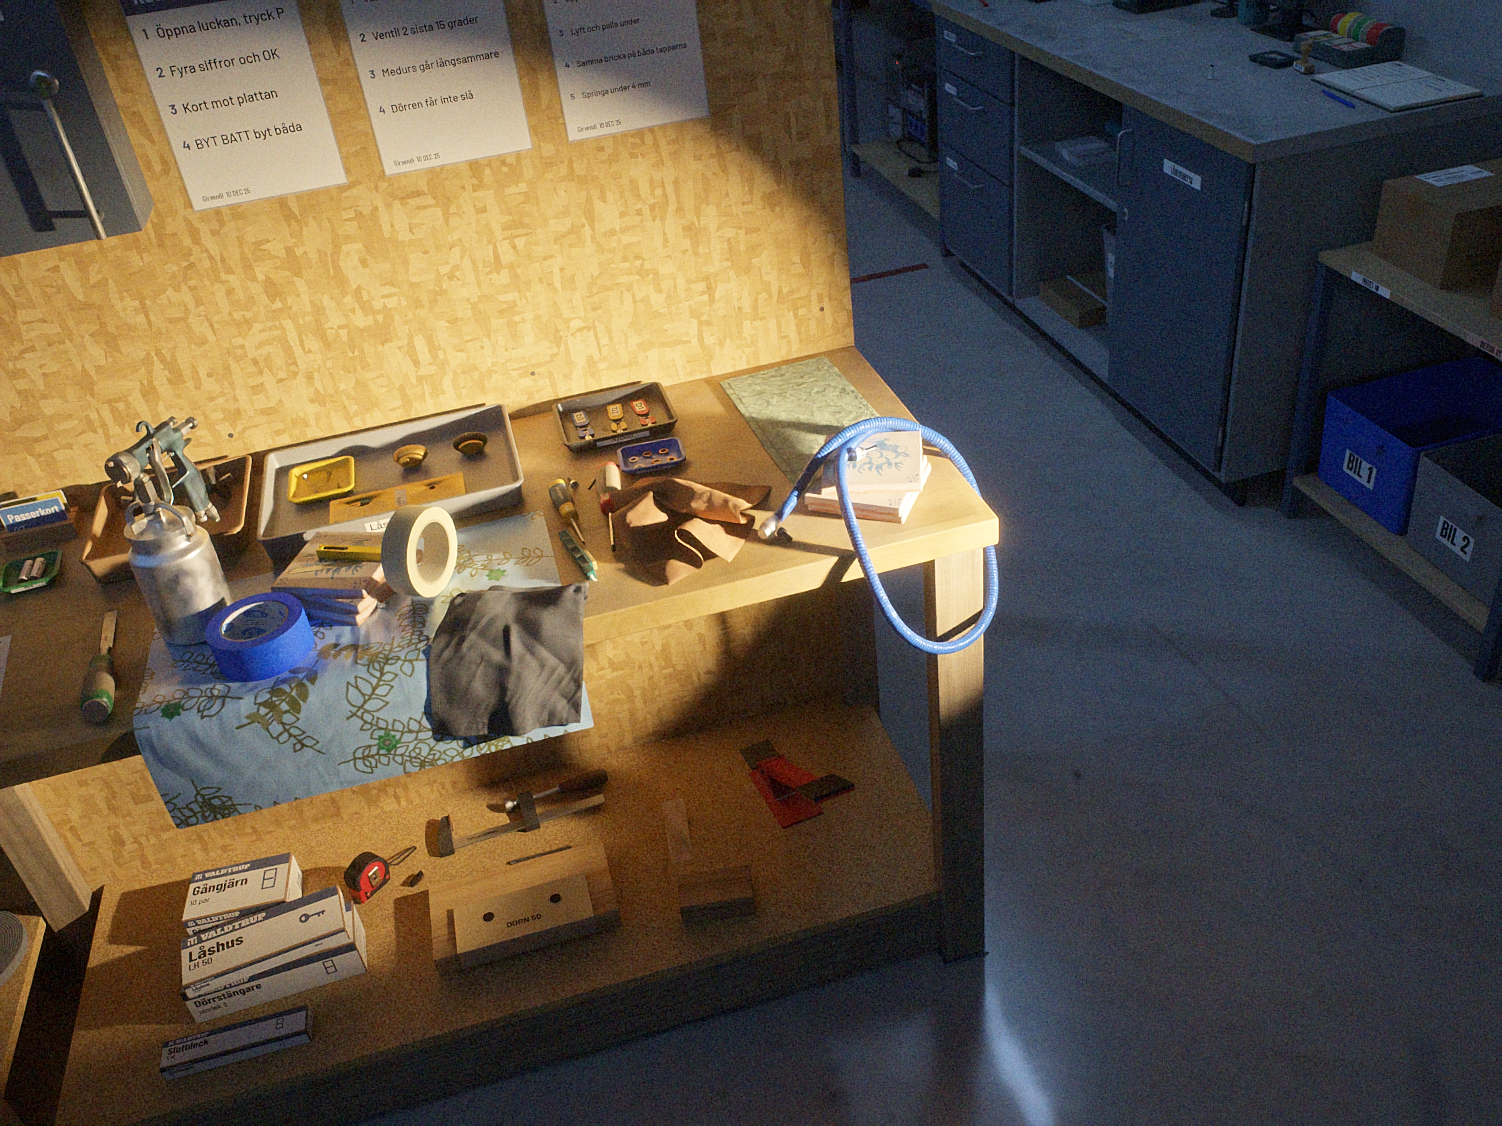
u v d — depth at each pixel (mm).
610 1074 2058
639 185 1888
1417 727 2491
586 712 1615
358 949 2050
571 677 1579
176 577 1554
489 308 1928
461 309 1918
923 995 2115
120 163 1606
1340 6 3237
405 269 1865
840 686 2481
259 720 1507
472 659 1539
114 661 1603
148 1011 2061
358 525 1755
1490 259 2531
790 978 2109
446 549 1657
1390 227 2644
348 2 1664
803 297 2050
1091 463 3416
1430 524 2677
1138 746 2532
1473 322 2416
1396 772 2402
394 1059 1968
